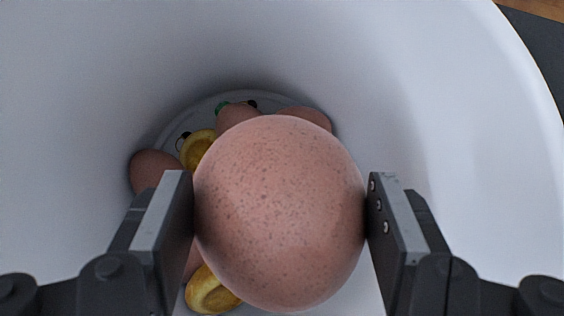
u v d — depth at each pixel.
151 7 0.265
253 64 0.421
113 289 0.082
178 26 0.305
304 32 0.307
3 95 0.235
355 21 0.254
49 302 0.086
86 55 0.275
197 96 0.507
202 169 0.133
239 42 0.357
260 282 0.108
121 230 0.105
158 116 0.476
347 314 0.378
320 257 0.108
